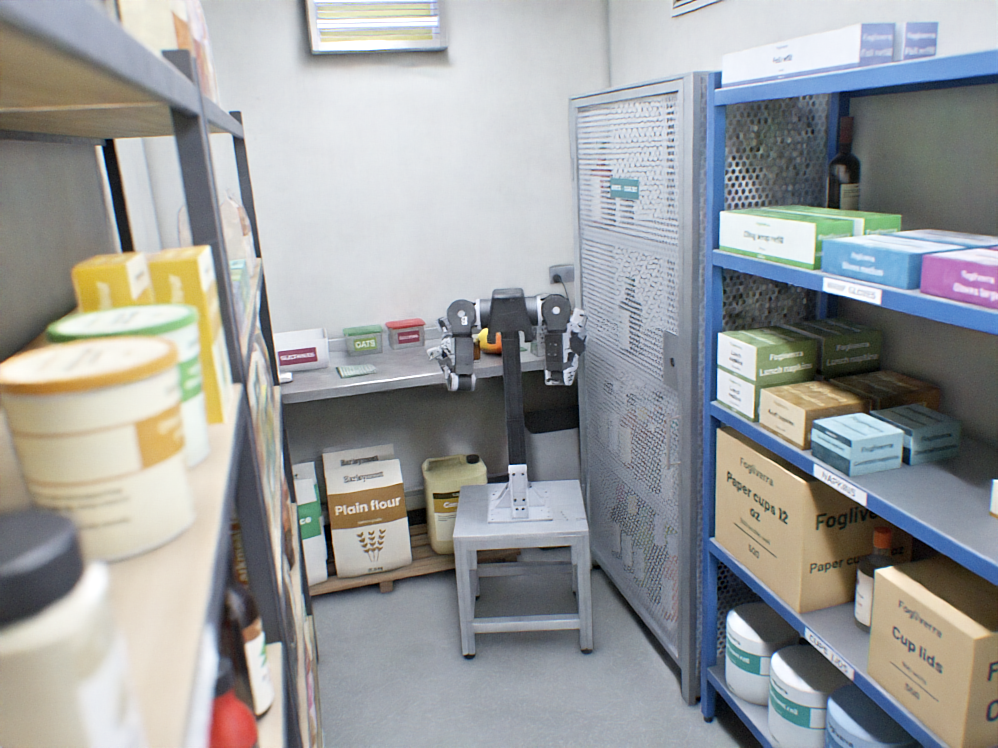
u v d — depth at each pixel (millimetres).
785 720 1960
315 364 3077
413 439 3577
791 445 1770
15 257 1445
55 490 581
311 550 3086
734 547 2082
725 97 1832
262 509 1122
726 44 2510
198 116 966
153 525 613
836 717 1755
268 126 3092
